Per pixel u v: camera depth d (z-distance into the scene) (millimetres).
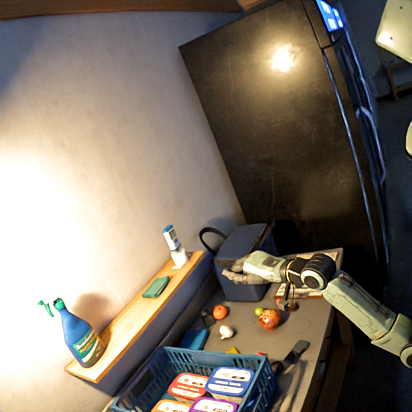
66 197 1088
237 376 833
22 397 737
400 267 2119
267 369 828
